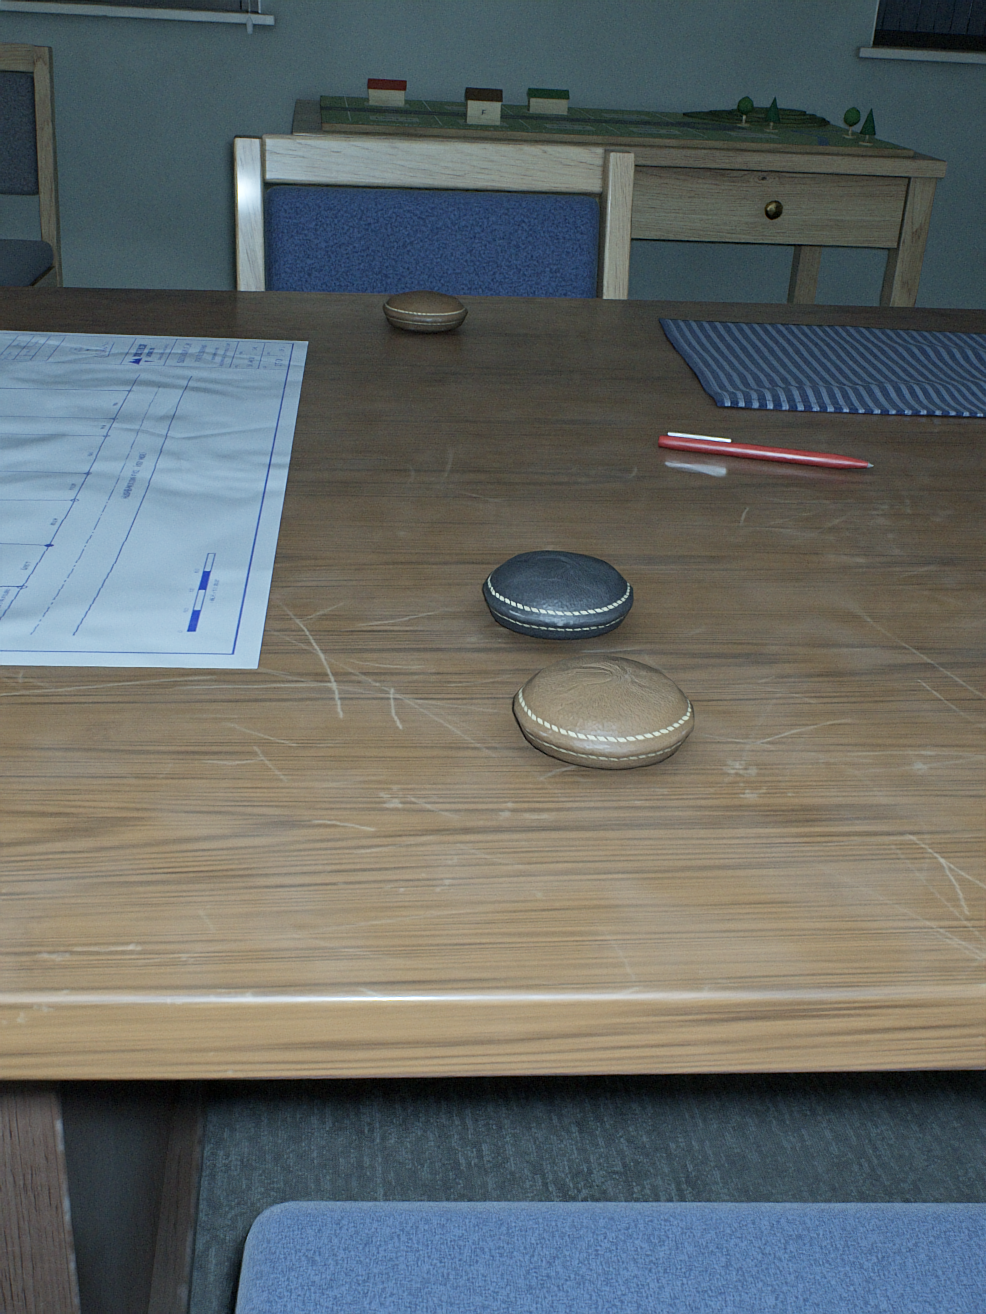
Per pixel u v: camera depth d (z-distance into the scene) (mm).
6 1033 434
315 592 715
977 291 3372
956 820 551
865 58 3116
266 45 2965
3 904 470
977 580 779
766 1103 1461
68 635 653
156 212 3081
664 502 867
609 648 674
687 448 960
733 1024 454
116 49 2936
